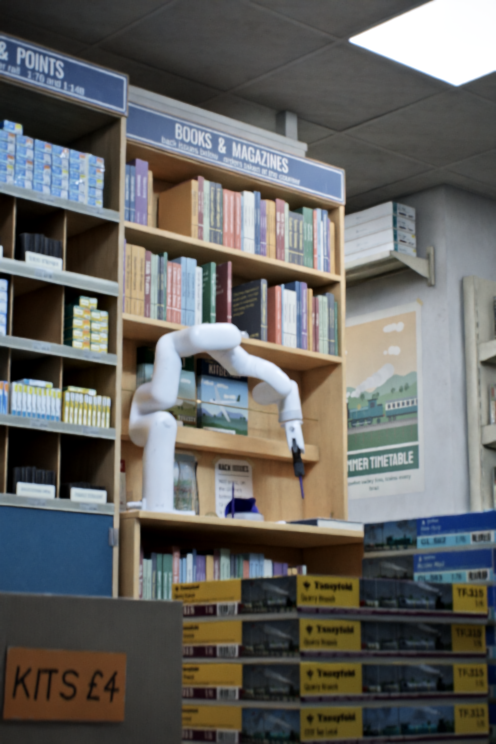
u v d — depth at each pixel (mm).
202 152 4696
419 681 2592
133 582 4007
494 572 2784
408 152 5808
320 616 2453
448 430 5951
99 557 4000
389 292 6320
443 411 5986
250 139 4857
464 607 2694
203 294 4691
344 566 4863
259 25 4664
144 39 4768
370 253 6183
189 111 4998
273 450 4887
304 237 5000
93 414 4087
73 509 3960
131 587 4011
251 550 4867
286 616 2440
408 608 2595
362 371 6380
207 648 2590
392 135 5623
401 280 6274
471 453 5950
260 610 2493
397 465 6142
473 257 6218
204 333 4358
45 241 4057
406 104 5315
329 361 4989
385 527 3010
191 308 4595
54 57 4153
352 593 2510
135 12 4572
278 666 2442
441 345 6044
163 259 4547
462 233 6192
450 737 2625
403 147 5753
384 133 5602
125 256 4441
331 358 4971
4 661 1993
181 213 4699
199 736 2574
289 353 4863
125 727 2127
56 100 4166
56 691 2046
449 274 6088
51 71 4137
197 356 4837
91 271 4311
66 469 4271
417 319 6168
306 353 4891
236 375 4537
